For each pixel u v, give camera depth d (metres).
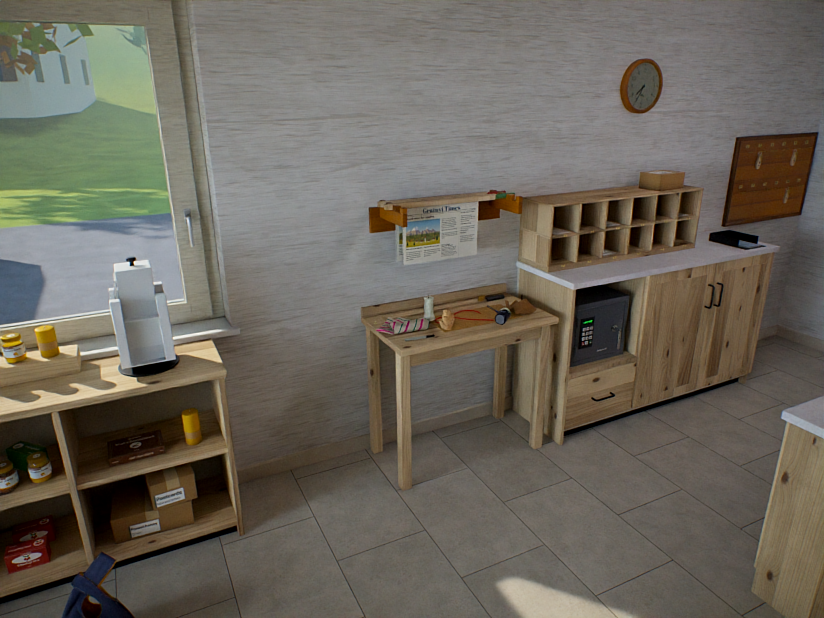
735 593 2.214
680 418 3.390
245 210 2.506
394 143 2.710
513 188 3.071
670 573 2.308
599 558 2.387
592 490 2.791
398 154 2.735
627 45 3.118
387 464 3.005
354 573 2.328
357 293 2.856
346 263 2.784
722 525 2.558
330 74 2.493
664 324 3.221
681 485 2.819
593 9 2.961
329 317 2.828
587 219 3.184
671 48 3.253
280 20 2.346
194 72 2.393
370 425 3.074
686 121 3.464
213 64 2.288
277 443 2.909
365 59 2.539
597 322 3.082
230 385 2.711
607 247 3.324
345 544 2.477
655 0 3.110
